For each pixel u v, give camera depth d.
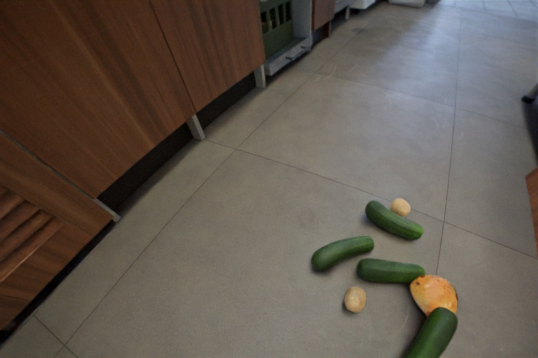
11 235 0.330
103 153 0.410
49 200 0.356
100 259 0.460
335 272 0.439
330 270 0.441
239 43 0.607
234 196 0.544
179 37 0.446
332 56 1.013
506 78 0.921
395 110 0.746
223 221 0.506
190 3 0.432
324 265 0.403
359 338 0.375
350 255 0.425
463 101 0.792
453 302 0.335
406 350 0.362
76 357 0.359
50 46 0.281
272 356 0.363
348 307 0.370
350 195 0.539
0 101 0.260
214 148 0.644
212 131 0.691
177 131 0.610
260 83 0.830
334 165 0.595
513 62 1.032
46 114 0.309
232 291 0.422
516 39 1.251
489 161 0.608
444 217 0.503
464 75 0.922
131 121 0.434
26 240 0.352
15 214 0.324
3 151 0.282
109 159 0.425
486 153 0.628
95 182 0.417
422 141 0.653
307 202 0.529
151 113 0.467
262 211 0.518
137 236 0.490
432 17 1.464
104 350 0.366
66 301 0.412
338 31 1.235
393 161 0.604
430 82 0.872
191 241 0.480
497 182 0.564
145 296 0.417
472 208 0.517
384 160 0.605
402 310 0.397
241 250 0.467
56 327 0.385
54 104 0.313
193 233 0.491
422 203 0.525
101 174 0.422
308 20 0.928
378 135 0.666
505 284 0.416
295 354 0.364
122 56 0.368
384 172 0.580
